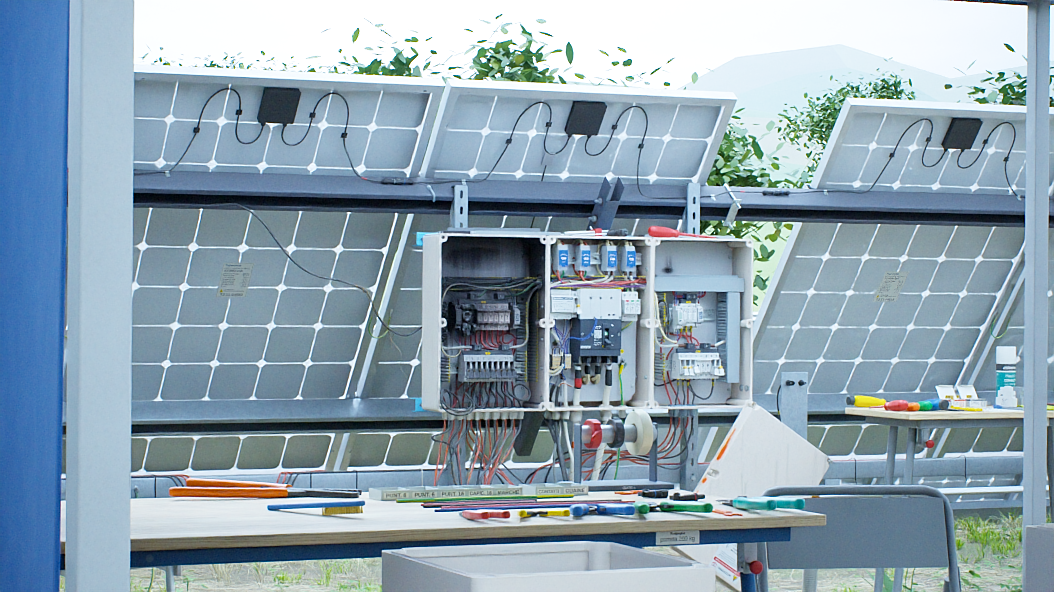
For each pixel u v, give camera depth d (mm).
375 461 8278
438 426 8110
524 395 7479
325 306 7743
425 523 4268
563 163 7670
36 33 2129
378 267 7707
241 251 7484
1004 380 7872
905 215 8204
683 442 7777
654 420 8453
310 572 10308
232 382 7829
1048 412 7615
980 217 8328
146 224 7297
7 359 2188
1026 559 2898
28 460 2071
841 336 8621
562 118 7548
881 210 8074
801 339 8564
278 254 7540
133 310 7500
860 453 9081
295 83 7085
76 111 1745
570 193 7622
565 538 4318
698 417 8535
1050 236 8571
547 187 7614
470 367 7278
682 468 7782
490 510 4349
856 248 8351
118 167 1744
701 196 7805
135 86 6959
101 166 1739
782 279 8278
